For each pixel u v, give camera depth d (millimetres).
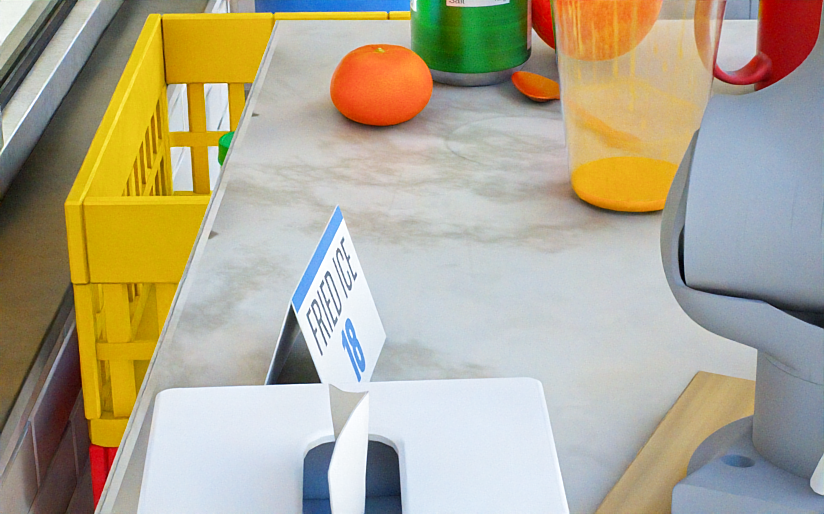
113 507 711
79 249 1409
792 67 1060
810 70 621
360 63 1043
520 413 621
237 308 859
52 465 1588
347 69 1046
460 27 1094
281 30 1213
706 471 640
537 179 988
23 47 1956
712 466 644
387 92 1039
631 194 951
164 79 1808
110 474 733
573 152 947
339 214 809
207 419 620
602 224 936
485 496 576
